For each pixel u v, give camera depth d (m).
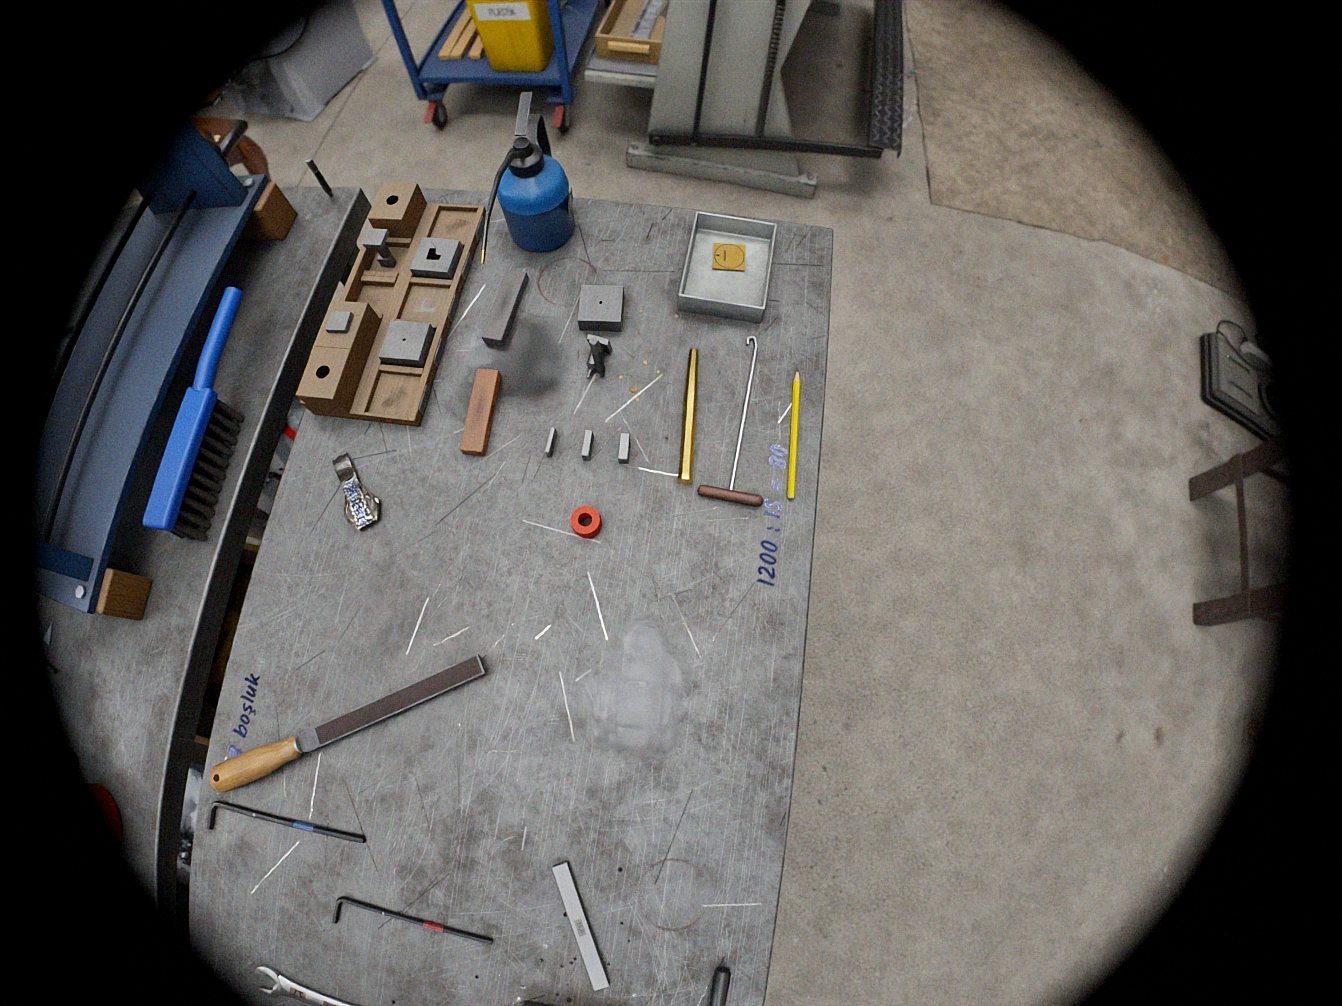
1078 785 1.282
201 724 0.907
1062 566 1.431
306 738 0.500
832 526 1.457
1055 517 1.467
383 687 0.531
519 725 0.523
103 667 0.529
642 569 0.563
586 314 0.617
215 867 0.480
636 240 0.669
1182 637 1.377
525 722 0.524
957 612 1.399
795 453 0.589
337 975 0.458
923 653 1.372
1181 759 1.290
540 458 0.594
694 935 0.475
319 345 0.574
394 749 0.516
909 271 1.675
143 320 0.564
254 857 0.485
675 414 0.608
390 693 0.513
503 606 0.552
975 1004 1.146
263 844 0.488
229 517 0.577
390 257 0.638
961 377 1.577
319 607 0.551
